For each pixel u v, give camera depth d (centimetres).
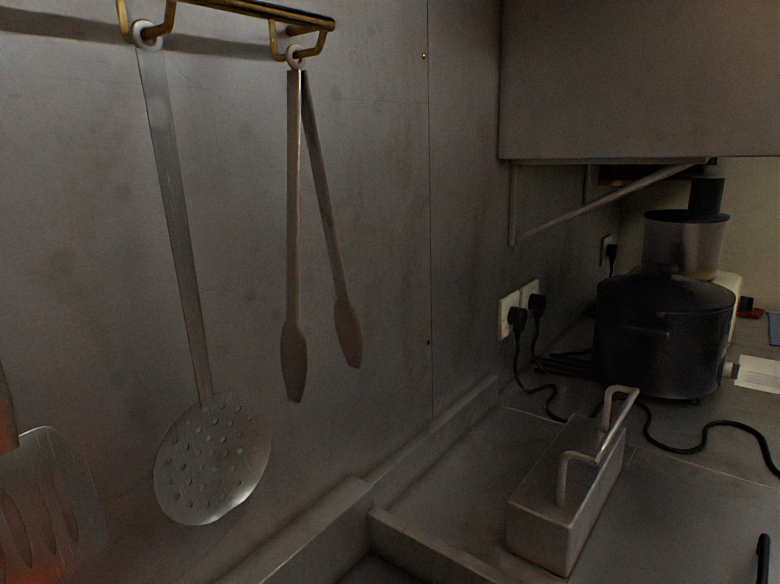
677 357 90.4
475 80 75.2
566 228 118.9
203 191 42.5
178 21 38.6
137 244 38.7
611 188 145.2
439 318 77.6
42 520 36.3
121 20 31.2
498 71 80.4
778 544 61.3
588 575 58.1
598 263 146.5
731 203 139.4
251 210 46.7
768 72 60.7
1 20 30.2
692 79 65.5
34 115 32.2
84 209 35.4
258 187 46.9
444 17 66.4
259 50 44.7
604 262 148.4
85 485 31.9
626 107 71.0
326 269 55.9
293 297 42.7
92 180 35.5
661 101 68.2
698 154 67.2
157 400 42.1
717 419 88.6
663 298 91.0
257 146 46.1
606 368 99.6
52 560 30.7
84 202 35.3
